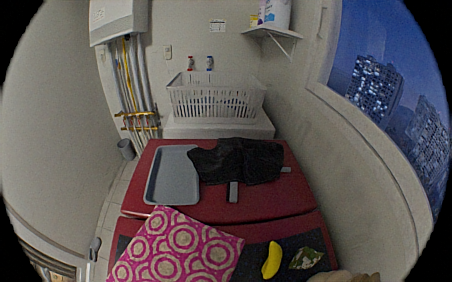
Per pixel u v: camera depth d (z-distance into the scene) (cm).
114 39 65.2
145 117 122.3
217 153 46.9
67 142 61.0
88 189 81.3
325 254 21.1
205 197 35.2
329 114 36.8
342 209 28.4
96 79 87.7
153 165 39.0
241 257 23.4
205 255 22.9
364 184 22.2
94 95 89.6
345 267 17.8
